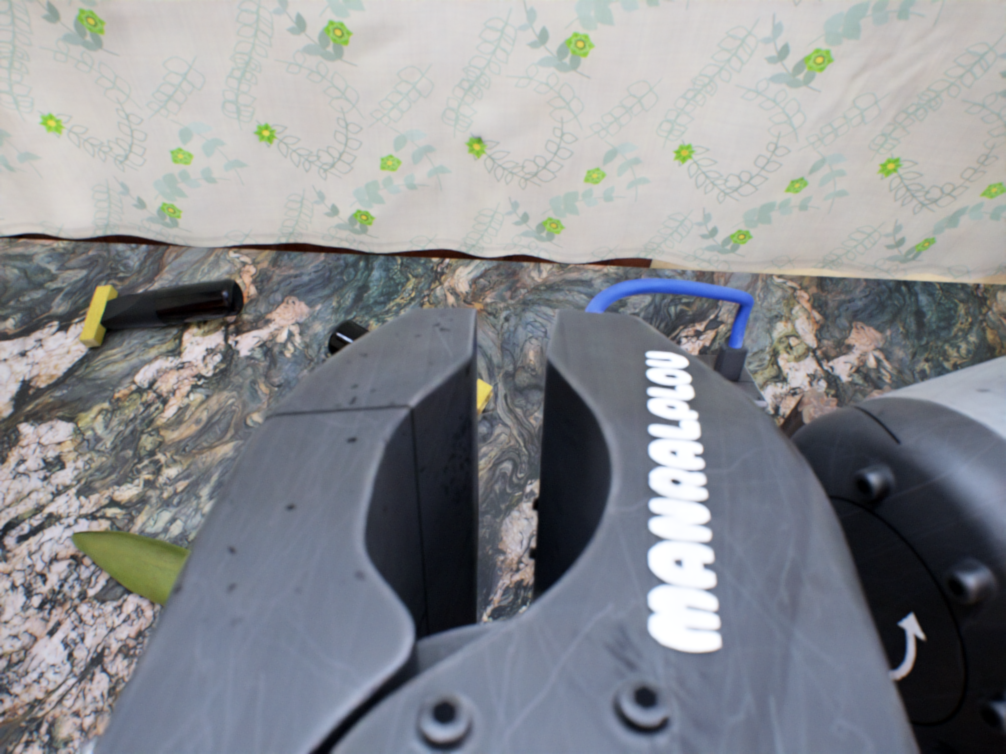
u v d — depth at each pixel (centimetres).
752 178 55.5
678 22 46.1
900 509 10.8
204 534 7.3
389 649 6.2
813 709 5.8
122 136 53.8
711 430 8.9
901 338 60.1
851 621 6.5
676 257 63.3
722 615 6.5
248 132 53.7
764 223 59.1
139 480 49.7
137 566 43.1
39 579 45.5
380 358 10.8
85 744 40.4
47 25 47.2
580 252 62.3
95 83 50.3
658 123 52.5
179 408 53.1
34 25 47.4
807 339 59.6
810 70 48.1
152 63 48.6
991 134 51.6
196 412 53.0
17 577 45.5
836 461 12.0
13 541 46.8
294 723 5.7
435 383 10.0
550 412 11.2
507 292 61.1
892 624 11.3
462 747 5.5
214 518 7.5
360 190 57.5
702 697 5.9
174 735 5.6
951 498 10.1
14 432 51.4
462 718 5.5
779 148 53.2
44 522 47.7
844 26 45.5
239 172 56.6
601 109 50.8
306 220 61.1
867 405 12.1
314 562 7.0
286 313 58.7
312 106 51.8
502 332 58.6
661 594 6.7
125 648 43.4
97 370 54.7
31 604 44.6
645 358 11.0
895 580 11.0
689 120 52.5
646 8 45.0
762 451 8.5
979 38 46.5
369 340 11.5
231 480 8.0
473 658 6.2
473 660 6.1
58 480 49.4
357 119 52.0
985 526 9.7
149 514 48.3
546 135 53.4
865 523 11.4
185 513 48.5
